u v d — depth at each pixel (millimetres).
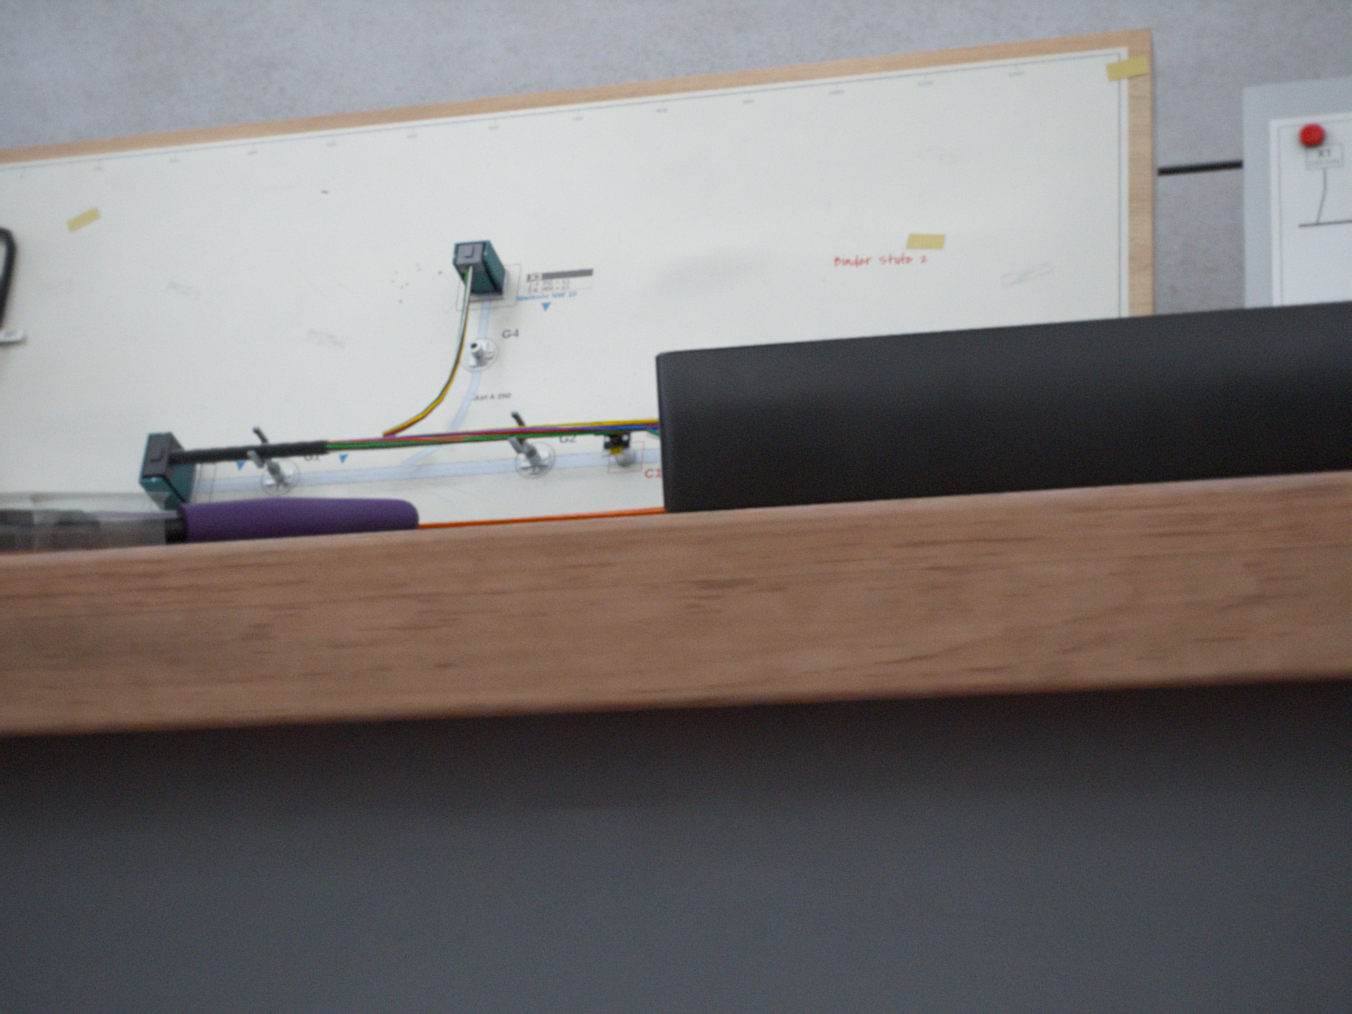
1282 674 527
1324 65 3154
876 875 588
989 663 542
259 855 626
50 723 596
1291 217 2567
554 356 2935
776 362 639
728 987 596
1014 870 580
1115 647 535
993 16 3256
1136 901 573
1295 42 3163
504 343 2961
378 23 3462
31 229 3233
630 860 602
